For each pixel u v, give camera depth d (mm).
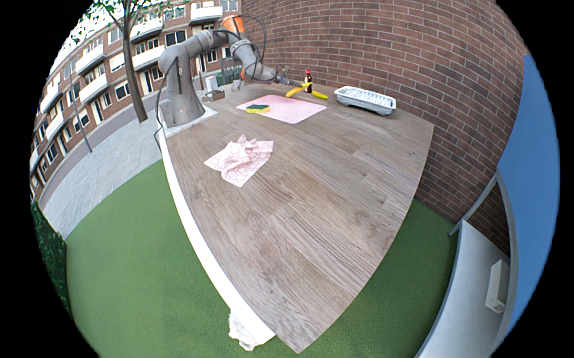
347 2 760
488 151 580
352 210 362
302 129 656
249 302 218
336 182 431
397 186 415
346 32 954
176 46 500
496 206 594
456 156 823
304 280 251
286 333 180
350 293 228
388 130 680
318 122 709
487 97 442
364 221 339
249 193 404
